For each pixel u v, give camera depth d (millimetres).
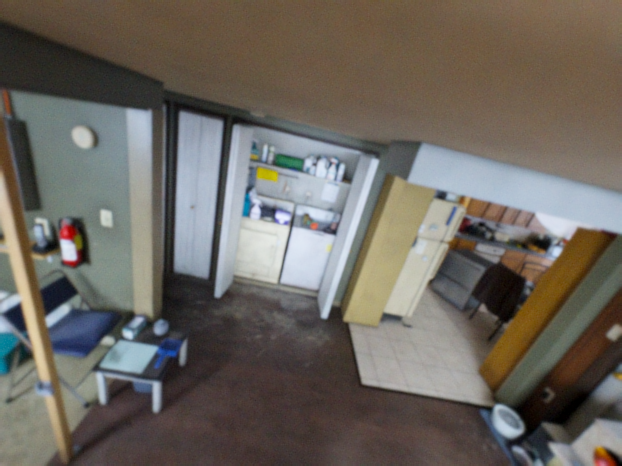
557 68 211
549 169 1030
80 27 520
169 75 1027
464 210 2765
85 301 1850
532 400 2309
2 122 768
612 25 147
